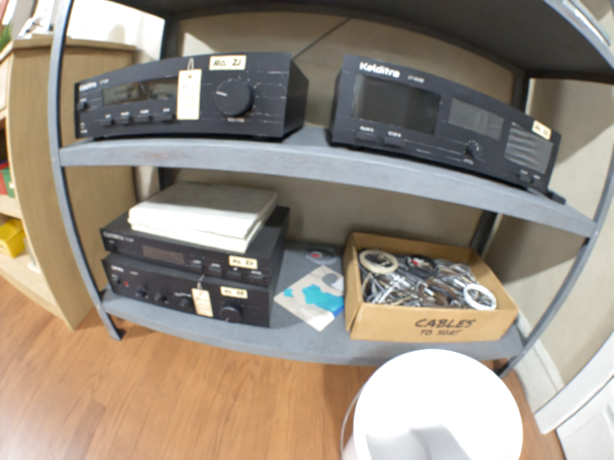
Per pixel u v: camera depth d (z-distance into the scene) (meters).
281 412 0.478
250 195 0.575
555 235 0.533
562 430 0.308
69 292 0.491
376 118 0.331
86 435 0.265
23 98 0.223
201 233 0.440
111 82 0.271
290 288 0.649
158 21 0.533
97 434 0.284
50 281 0.414
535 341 0.479
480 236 0.840
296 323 0.546
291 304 0.597
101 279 0.649
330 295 0.644
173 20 0.524
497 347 0.503
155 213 0.440
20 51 0.144
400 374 0.372
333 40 0.592
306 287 0.661
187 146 0.300
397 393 0.406
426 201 0.811
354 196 0.816
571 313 0.423
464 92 0.289
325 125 0.715
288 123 0.369
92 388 0.377
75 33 0.472
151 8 0.413
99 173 0.593
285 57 0.267
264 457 0.374
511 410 0.252
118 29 0.519
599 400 0.234
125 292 0.485
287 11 0.534
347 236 0.884
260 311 0.484
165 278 0.456
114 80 0.270
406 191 0.319
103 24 0.492
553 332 0.474
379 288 0.610
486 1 0.275
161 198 0.507
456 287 0.612
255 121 0.307
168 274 0.453
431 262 0.701
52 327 0.462
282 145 0.326
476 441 0.287
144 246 0.450
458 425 0.350
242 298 0.469
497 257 0.822
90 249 0.591
